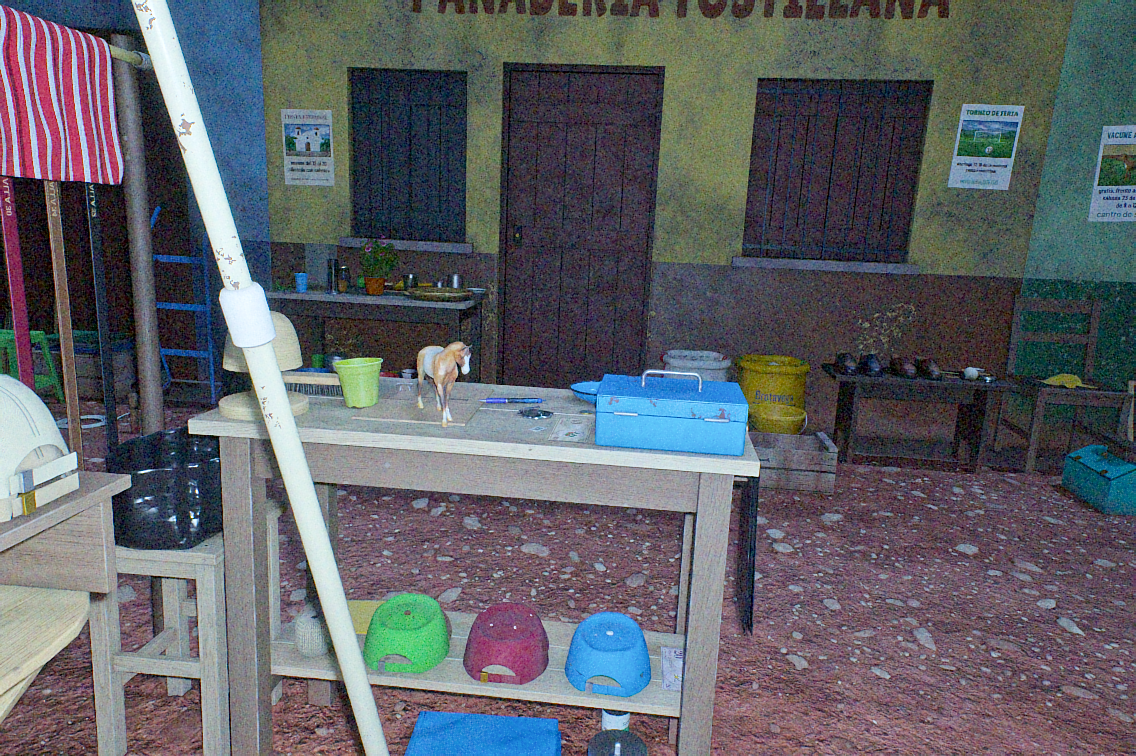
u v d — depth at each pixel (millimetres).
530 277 4671
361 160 4646
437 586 2517
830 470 3513
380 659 1600
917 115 4244
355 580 2538
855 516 3304
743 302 4487
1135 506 3446
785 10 4157
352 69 4565
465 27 4360
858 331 4450
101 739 1678
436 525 2995
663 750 1791
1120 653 2329
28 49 1374
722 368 4221
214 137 4645
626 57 4297
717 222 4416
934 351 4424
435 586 2516
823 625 2378
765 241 4476
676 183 4396
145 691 1936
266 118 4588
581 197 4543
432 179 4620
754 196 4433
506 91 4451
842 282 4404
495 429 1401
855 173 4348
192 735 1773
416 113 4554
